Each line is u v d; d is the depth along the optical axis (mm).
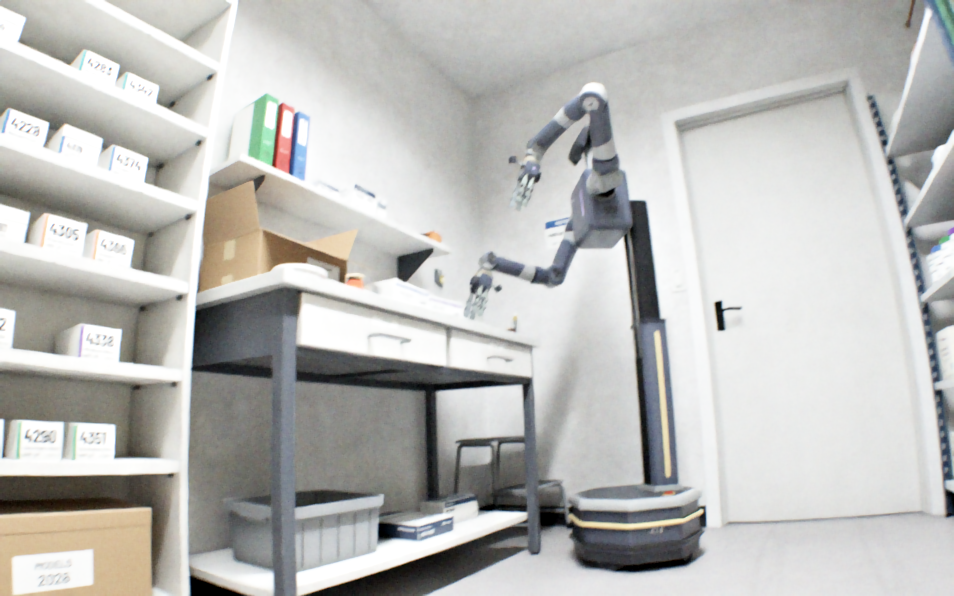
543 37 2963
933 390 1902
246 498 1490
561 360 2924
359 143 2471
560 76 3257
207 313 1423
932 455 1903
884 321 2181
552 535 2516
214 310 1406
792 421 2327
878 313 2201
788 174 2528
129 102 1207
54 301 1235
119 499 1297
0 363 917
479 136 3497
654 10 2723
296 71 2168
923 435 1947
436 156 3043
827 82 2399
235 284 1314
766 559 1701
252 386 1781
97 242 1131
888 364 2140
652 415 2025
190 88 1521
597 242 2288
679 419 2540
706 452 2431
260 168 1666
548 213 3130
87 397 1275
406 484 2389
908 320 2062
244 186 1435
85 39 1239
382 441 2303
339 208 2016
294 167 1800
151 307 1401
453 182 3163
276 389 1206
